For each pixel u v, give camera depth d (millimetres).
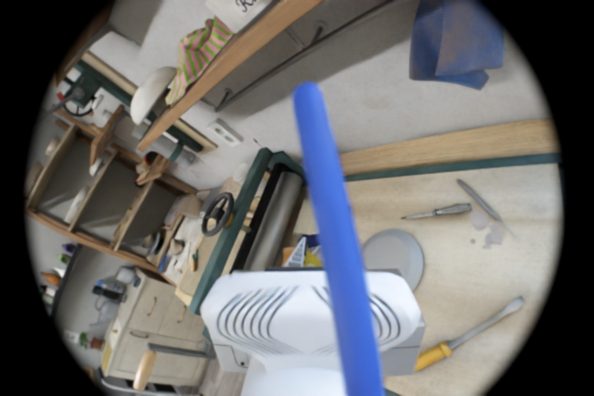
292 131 833
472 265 380
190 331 1851
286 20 222
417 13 301
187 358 1821
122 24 595
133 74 808
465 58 304
